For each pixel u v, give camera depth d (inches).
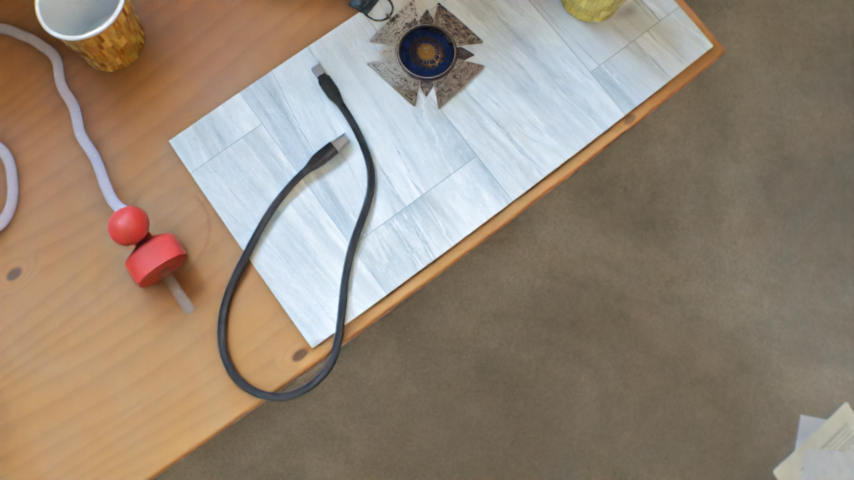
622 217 57.21
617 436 53.27
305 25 27.00
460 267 56.40
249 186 25.48
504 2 27.05
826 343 54.61
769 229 56.87
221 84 26.49
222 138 25.88
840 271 55.97
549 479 52.60
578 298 55.77
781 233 56.78
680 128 58.91
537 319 55.43
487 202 25.30
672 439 53.13
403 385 54.37
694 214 57.22
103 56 24.93
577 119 25.98
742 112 59.23
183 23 27.07
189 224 25.30
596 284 56.00
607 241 56.78
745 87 59.75
